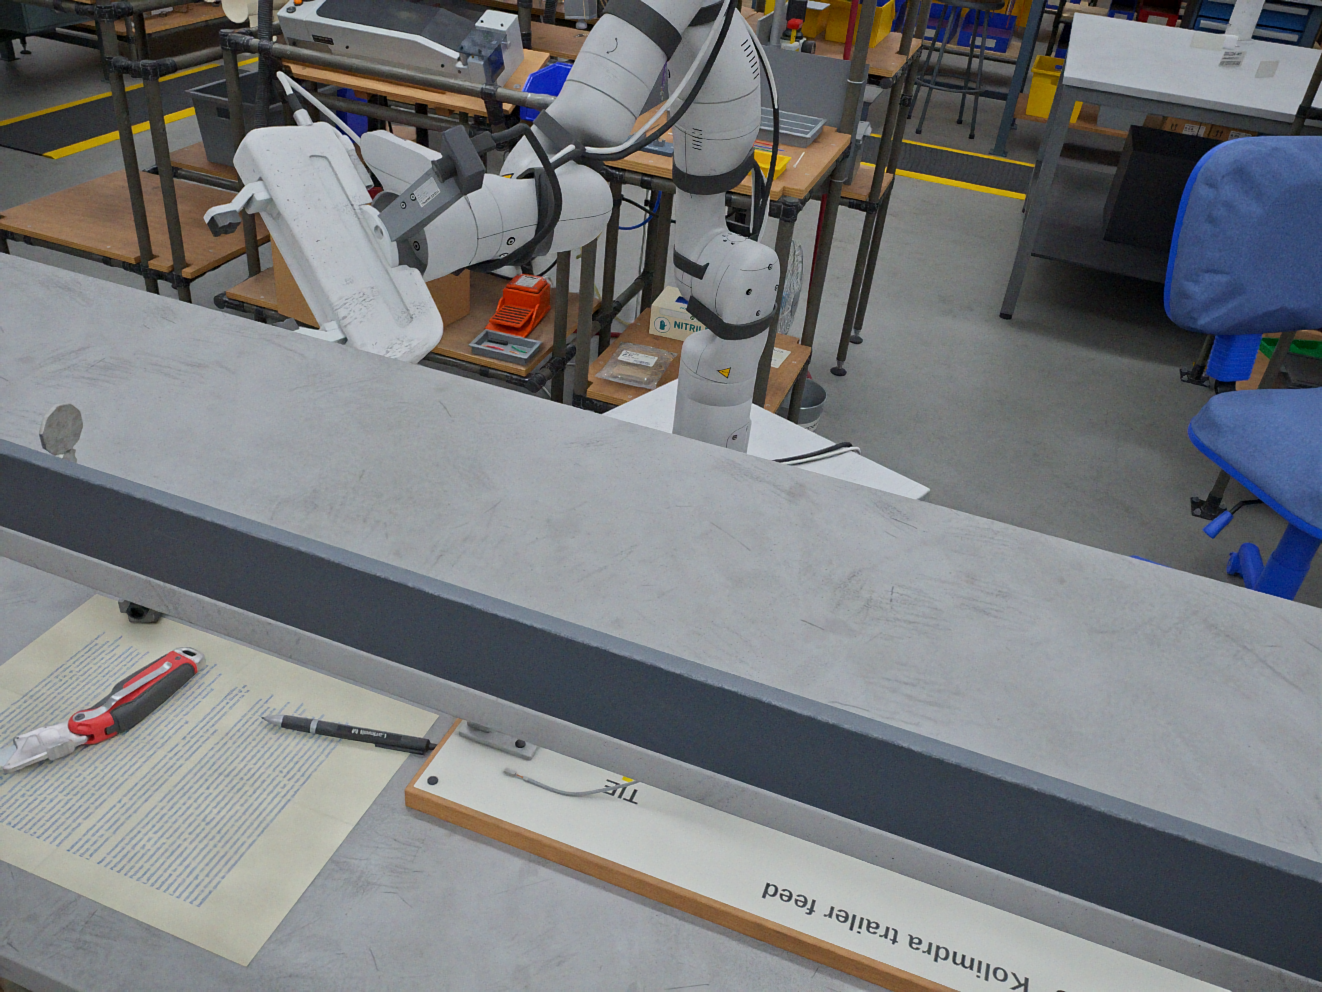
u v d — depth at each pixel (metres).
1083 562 0.506
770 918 0.727
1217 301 2.202
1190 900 0.334
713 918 0.738
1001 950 0.723
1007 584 0.486
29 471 0.429
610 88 0.934
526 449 0.542
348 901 0.729
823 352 3.451
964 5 5.385
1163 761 0.404
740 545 0.492
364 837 0.772
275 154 0.796
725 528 0.501
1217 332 2.256
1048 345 3.657
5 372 0.556
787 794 0.371
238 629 0.432
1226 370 2.361
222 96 3.211
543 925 0.728
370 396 0.570
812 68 2.238
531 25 2.605
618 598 0.453
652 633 0.436
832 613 0.458
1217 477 3.026
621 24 0.930
